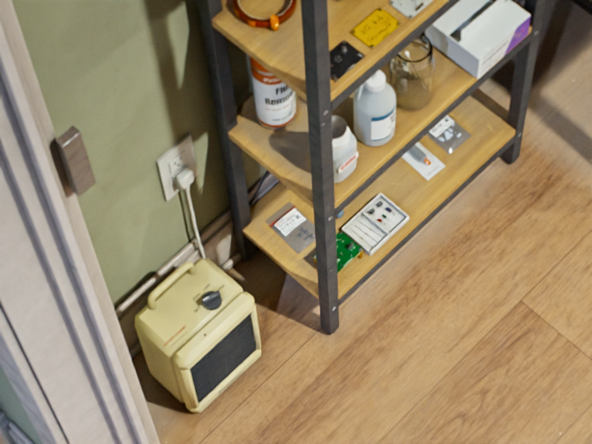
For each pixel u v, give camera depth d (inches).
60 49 72.14
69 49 72.74
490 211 105.34
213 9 77.73
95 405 78.47
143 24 76.37
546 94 109.56
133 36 76.41
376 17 78.26
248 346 97.54
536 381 99.91
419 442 98.05
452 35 89.99
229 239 100.92
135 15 75.24
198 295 92.91
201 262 93.88
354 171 87.25
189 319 92.21
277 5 78.65
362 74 77.55
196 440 98.02
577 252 104.02
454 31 90.12
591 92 109.68
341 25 78.10
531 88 109.78
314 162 81.55
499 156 107.26
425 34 90.86
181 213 94.15
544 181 106.41
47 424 76.09
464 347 100.92
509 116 101.88
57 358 71.48
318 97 75.19
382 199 100.11
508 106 109.08
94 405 78.37
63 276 65.66
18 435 92.55
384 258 99.06
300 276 97.73
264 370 100.13
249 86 89.87
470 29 88.89
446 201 101.07
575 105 109.18
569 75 110.31
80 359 73.50
